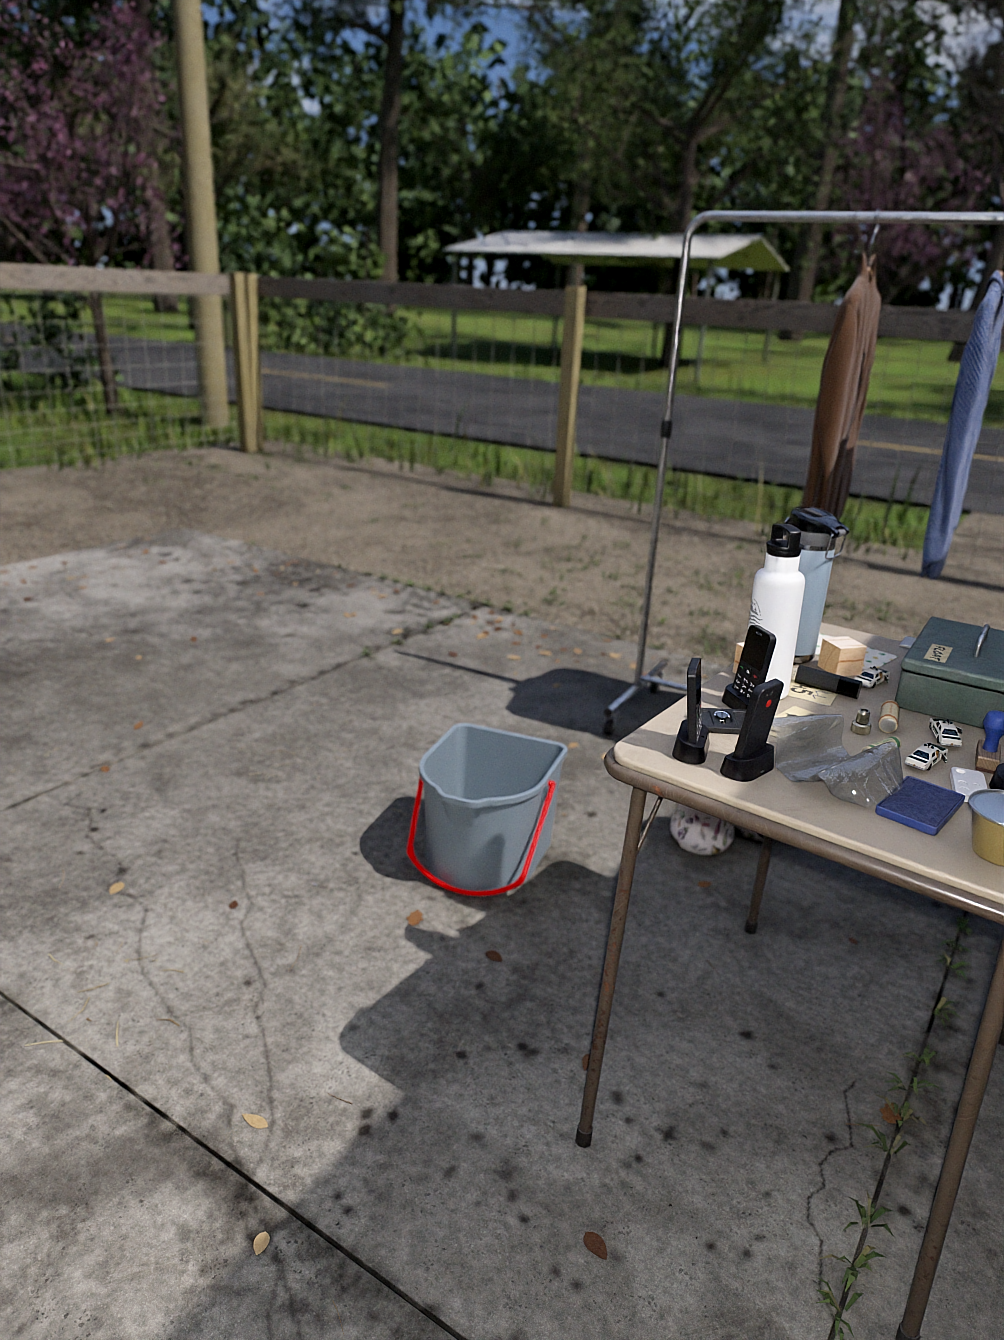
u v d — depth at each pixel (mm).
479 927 2010
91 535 4839
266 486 6183
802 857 2323
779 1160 1498
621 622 3939
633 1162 1482
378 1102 1568
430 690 3178
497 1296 1275
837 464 2522
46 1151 1452
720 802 1149
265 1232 1343
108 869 2143
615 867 2245
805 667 1477
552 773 2134
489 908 2073
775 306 4990
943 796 1143
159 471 6485
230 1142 1482
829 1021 1794
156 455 7049
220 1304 1248
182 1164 1441
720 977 1897
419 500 5998
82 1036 1673
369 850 2264
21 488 5788
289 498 5864
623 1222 1385
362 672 3297
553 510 5905
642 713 3082
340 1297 1264
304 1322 1231
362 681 3223
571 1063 1667
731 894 2164
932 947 2018
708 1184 1451
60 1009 1731
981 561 5194
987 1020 1058
